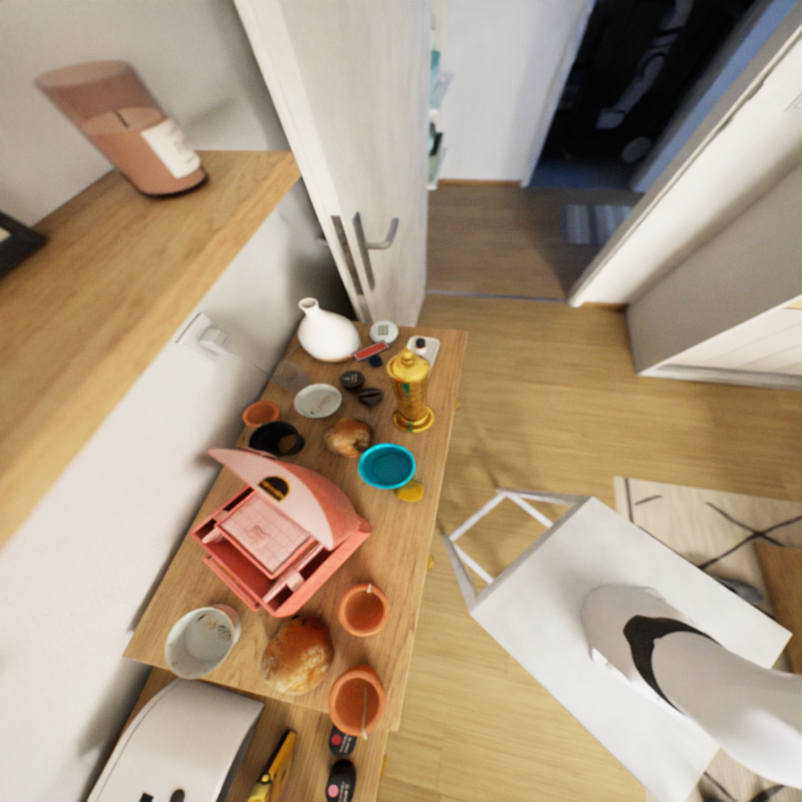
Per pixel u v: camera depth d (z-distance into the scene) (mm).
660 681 353
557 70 1799
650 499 1239
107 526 401
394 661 420
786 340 1138
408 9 602
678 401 1456
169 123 247
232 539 383
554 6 1567
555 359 1619
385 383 653
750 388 1469
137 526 446
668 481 1275
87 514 374
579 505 592
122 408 389
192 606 467
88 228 266
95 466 371
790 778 262
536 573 531
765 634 474
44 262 243
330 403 620
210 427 551
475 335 1733
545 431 1418
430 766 907
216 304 505
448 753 918
